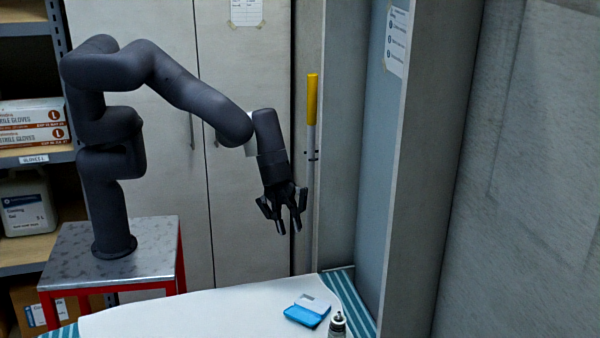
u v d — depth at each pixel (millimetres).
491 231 877
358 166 1392
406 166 920
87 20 1677
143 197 1995
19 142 1897
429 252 1025
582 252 688
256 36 1843
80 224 1663
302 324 1299
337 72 1259
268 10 1814
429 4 800
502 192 836
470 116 897
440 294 1070
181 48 1792
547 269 756
